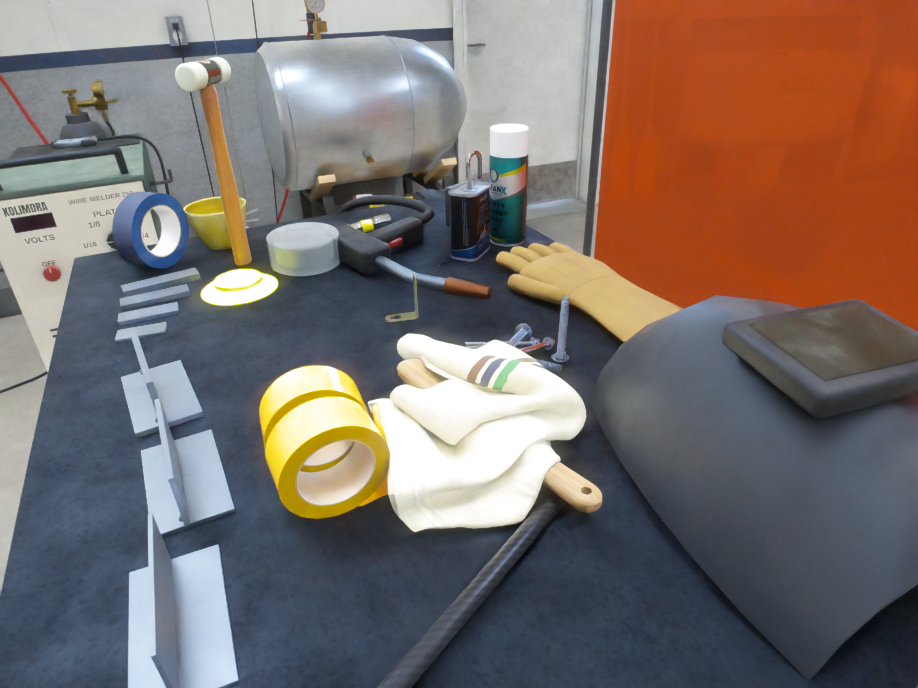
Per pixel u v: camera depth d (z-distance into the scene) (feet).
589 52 11.857
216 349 2.395
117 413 2.036
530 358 2.003
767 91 4.045
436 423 1.747
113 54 8.175
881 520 1.131
